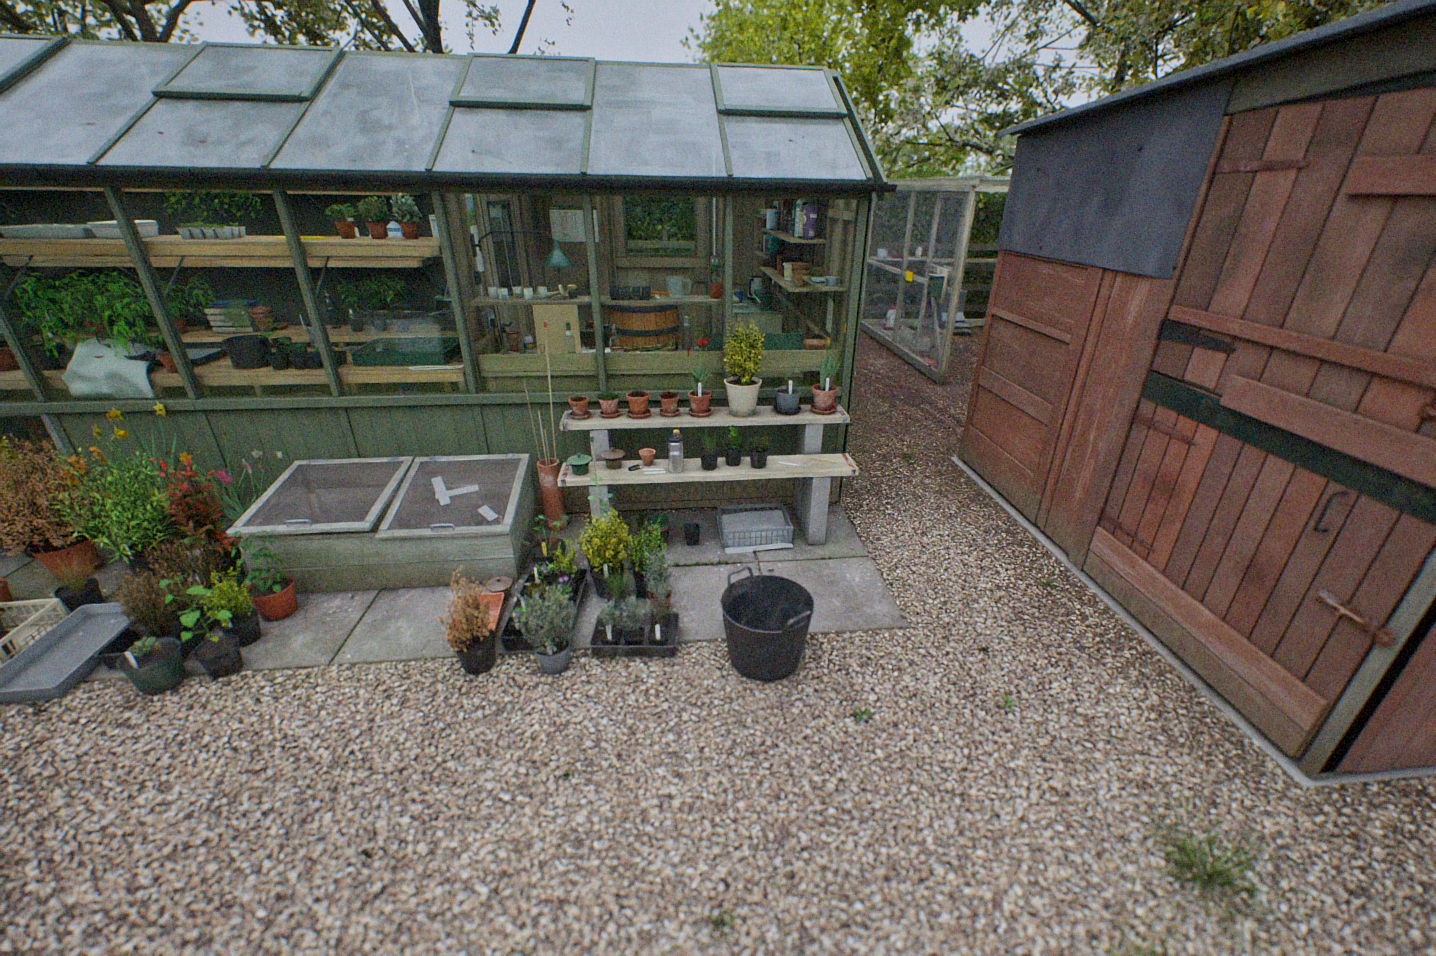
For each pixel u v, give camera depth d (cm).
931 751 223.0
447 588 306.2
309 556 291.8
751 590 270.0
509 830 192.3
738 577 318.4
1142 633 282.3
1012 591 311.1
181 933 164.2
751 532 341.0
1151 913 172.5
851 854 188.0
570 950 162.6
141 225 303.8
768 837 191.7
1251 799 207.2
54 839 187.1
